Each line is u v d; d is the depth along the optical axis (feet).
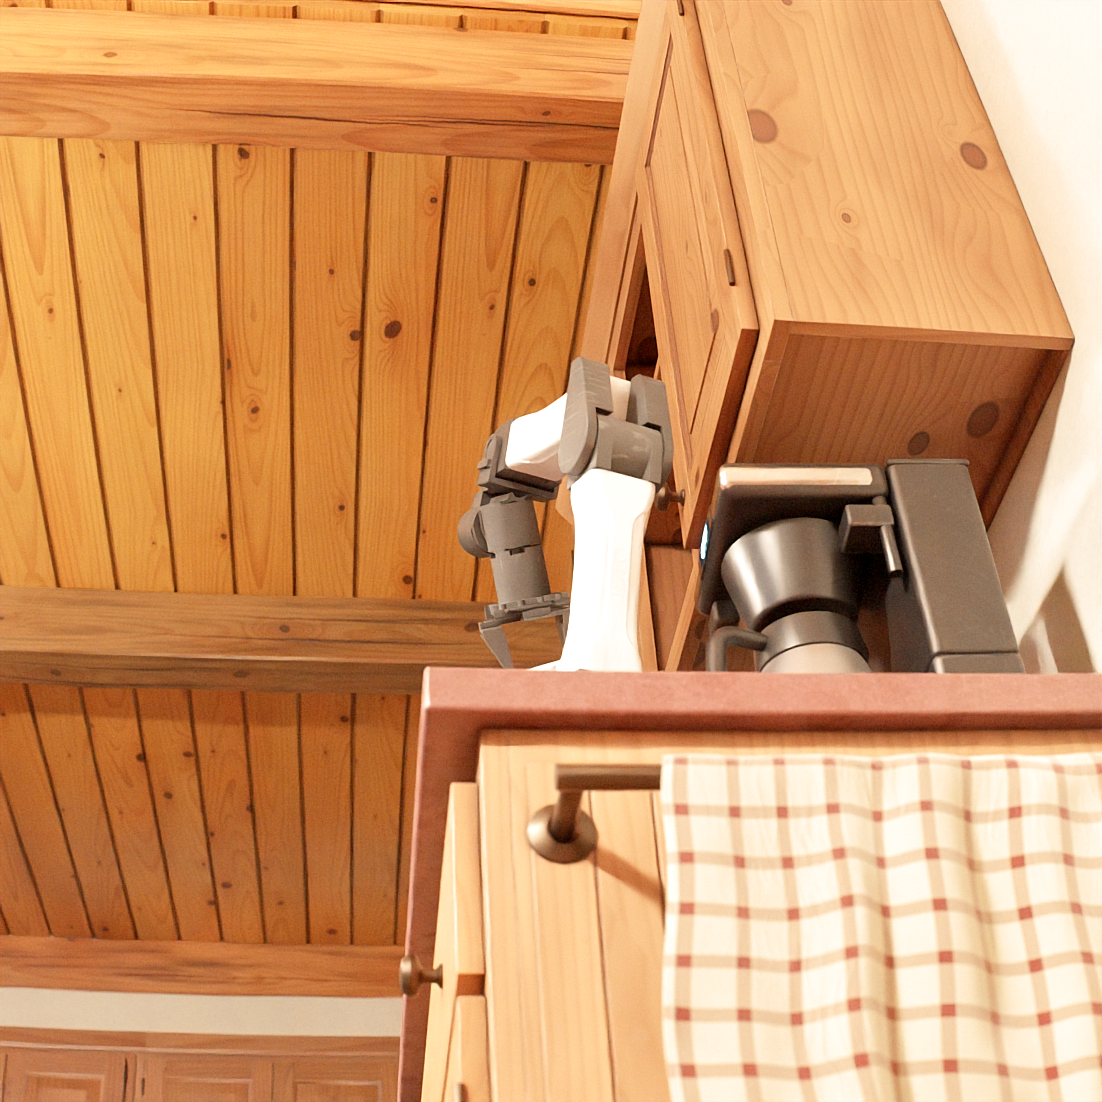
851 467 5.066
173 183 9.596
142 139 8.600
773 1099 2.952
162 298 10.256
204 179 9.603
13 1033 14.664
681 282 6.352
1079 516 5.262
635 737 3.815
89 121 8.471
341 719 13.940
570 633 4.804
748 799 3.413
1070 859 3.405
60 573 12.154
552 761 3.732
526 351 10.949
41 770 14.148
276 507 11.845
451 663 12.438
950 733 3.969
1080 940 3.274
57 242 9.815
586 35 9.157
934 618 4.697
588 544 4.865
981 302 5.374
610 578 4.781
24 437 11.037
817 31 6.373
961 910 3.281
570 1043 3.258
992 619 4.717
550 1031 3.269
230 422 11.150
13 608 12.038
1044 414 5.574
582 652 4.657
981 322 5.304
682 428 6.264
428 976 3.956
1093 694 4.027
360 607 12.631
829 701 3.885
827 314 5.200
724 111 5.988
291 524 12.005
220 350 10.656
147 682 12.241
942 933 3.235
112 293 10.175
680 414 6.314
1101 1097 3.037
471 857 3.628
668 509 7.647
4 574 12.098
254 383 10.901
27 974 16.194
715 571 5.223
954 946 3.219
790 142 5.814
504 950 3.389
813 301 5.232
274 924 16.677
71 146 9.298
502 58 8.865
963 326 5.274
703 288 5.926
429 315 10.619
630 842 3.609
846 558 5.034
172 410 11.004
